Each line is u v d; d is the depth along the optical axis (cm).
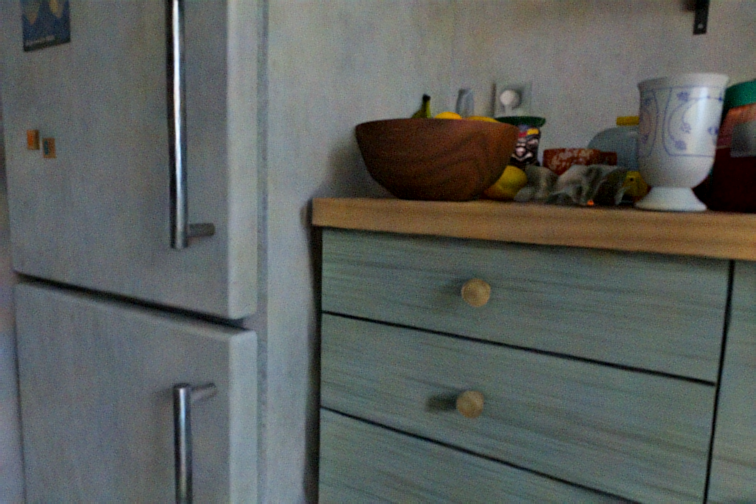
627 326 55.7
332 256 75.4
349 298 74.5
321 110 79.6
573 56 109.2
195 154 68.8
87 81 80.1
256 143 68.9
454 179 69.0
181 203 63.1
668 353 53.8
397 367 71.4
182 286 72.8
